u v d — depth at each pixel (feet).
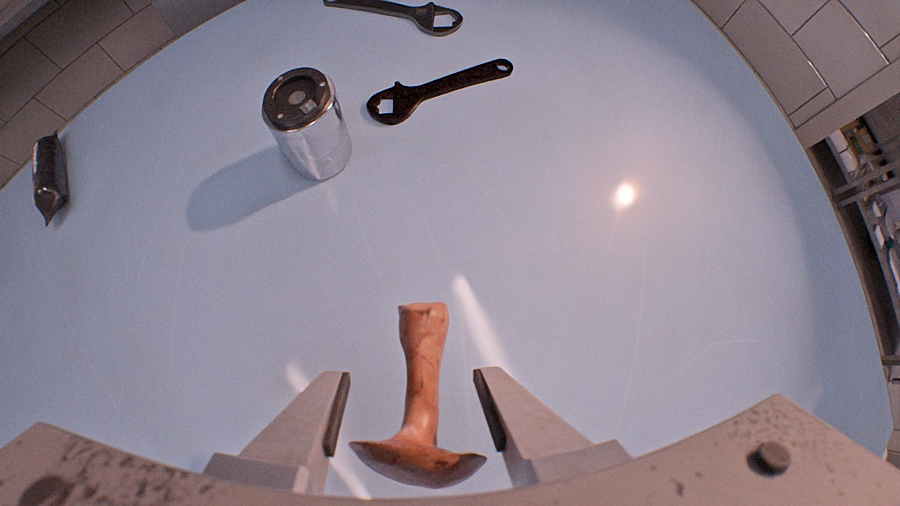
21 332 0.686
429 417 0.281
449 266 0.939
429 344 0.303
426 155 1.018
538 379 0.879
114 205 0.892
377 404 0.832
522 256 0.961
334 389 0.267
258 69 1.076
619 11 1.328
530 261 0.960
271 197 0.951
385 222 0.957
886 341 4.089
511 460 0.207
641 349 0.917
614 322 0.933
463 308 0.914
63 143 0.938
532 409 0.243
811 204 1.166
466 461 0.231
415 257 0.939
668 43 1.305
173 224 0.901
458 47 1.147
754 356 0.933
